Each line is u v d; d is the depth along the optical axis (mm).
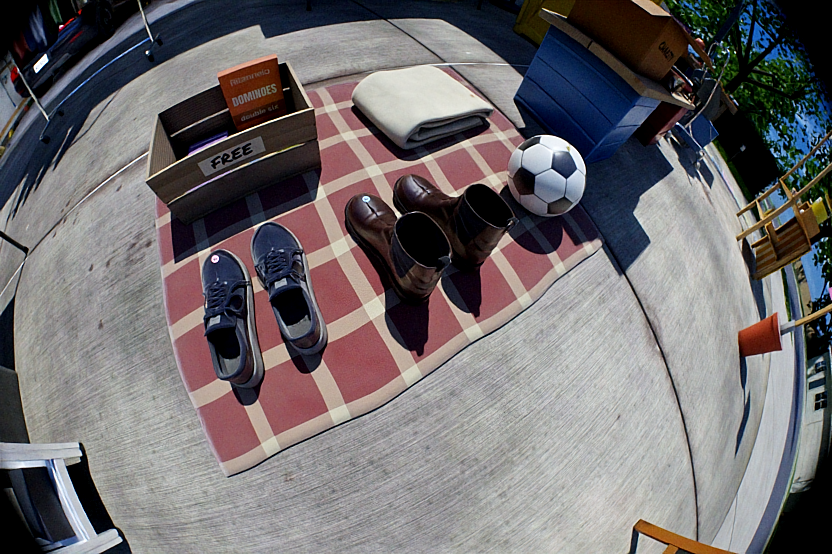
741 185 2256
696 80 903
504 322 575
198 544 276
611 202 823
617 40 444
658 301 699
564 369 564
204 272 466
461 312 569
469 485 443
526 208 647
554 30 609
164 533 256
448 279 596
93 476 235
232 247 546
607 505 431
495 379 536
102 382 358
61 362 318
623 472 471
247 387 433
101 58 982
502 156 780
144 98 720
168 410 392
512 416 510
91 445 275
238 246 549
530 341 578
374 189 656
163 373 419
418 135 702
